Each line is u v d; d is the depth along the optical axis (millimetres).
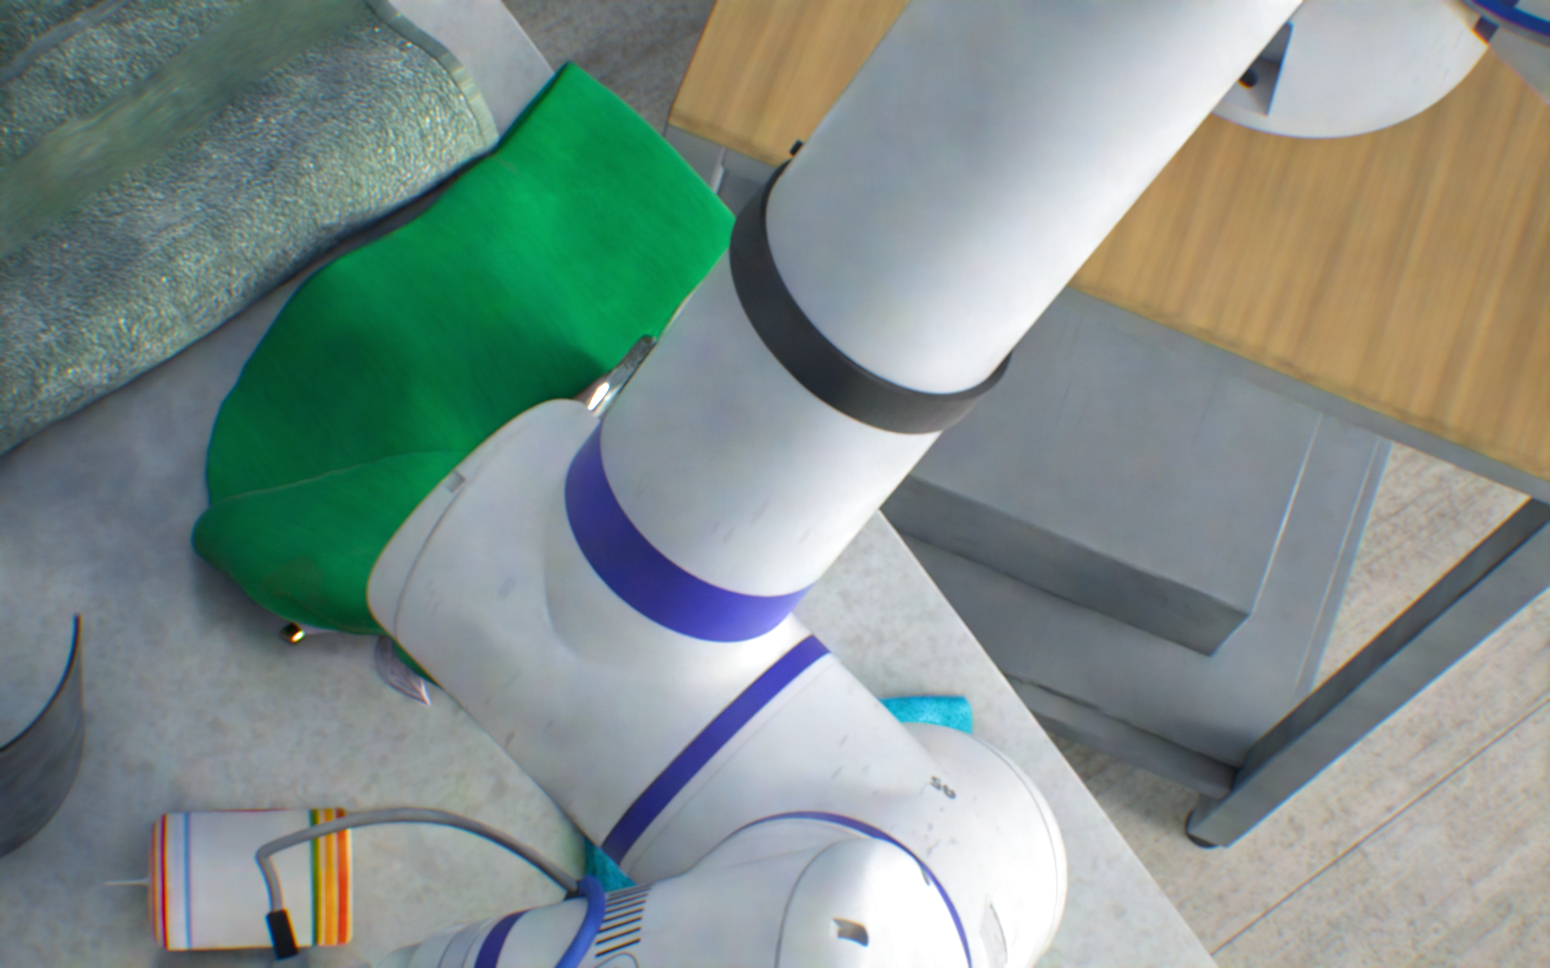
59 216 1386
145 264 1360
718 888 1081
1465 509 2422
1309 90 1598
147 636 1361
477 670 1193
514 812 1361
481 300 1384
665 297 1422
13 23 1416
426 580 1190
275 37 1419
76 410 1371
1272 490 2138
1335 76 1591
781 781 1170
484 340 1379
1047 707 2204
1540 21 1345
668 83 2431
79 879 1332
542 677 1182
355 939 1340
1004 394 2132
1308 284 1612
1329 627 2243
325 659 1368
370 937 1341
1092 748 2225
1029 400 2133
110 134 1401
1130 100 999
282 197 1375
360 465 1353
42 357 1345
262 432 1386
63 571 1364
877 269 1053
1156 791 2337
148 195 1391
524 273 1398
